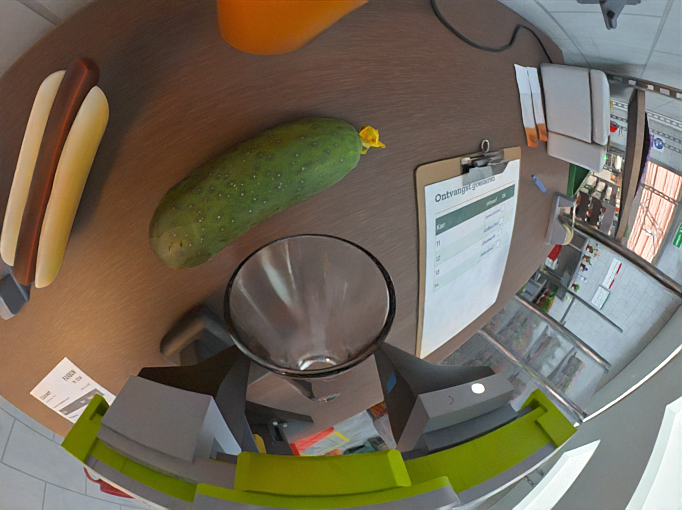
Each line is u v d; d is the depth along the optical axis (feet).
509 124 0.777
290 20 0.203
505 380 0.223
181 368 0.235
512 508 4.498
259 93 0.398
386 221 0.701
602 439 3.268
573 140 0.793
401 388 0.270
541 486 4.700
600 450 2.798
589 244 8.025
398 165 0.633
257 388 0.782
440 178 0.711
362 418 9.303
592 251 7.620
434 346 1.238
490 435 0.176
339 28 0.376
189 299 0.525
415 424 0.215
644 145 0.649
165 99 0.303
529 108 0.768
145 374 0.194
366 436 11.444
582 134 0.709
